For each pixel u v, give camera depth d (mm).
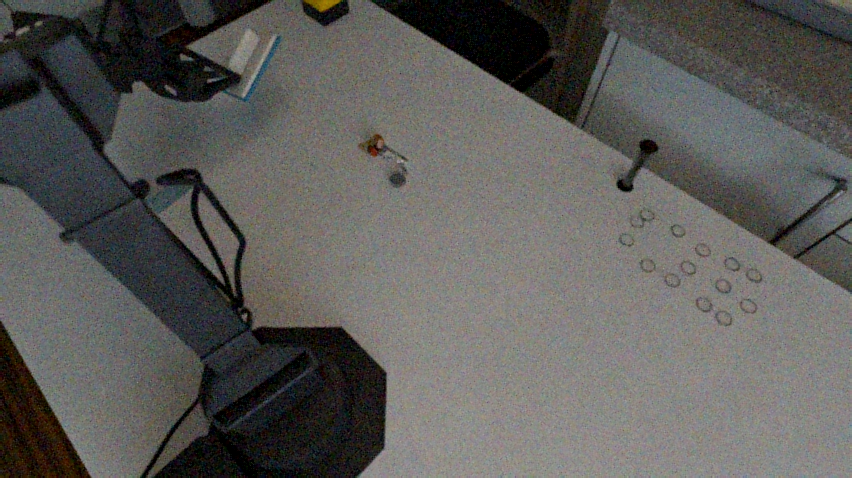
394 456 519
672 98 760
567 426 533
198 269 328
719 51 638
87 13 1843
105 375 569
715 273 631
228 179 724
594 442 524
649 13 683
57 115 231
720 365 567
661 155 844
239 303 394
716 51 638
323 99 814
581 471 509
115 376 569
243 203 700
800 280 624
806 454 515
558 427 533
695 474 507
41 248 664
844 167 634
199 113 799
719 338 585
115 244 279
